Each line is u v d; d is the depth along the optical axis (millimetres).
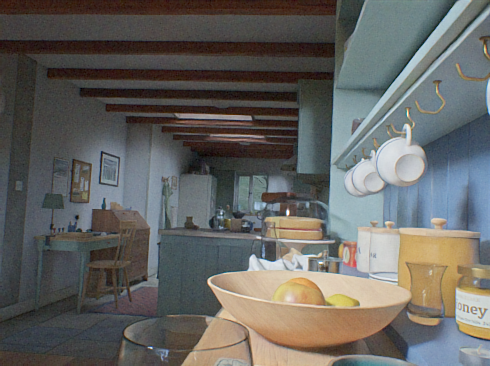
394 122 817
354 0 1484
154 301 4746
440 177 986
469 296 557
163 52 3415
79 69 4184
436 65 516
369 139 1002
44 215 4285
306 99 3109
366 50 1236
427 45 503
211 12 2677
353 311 470
